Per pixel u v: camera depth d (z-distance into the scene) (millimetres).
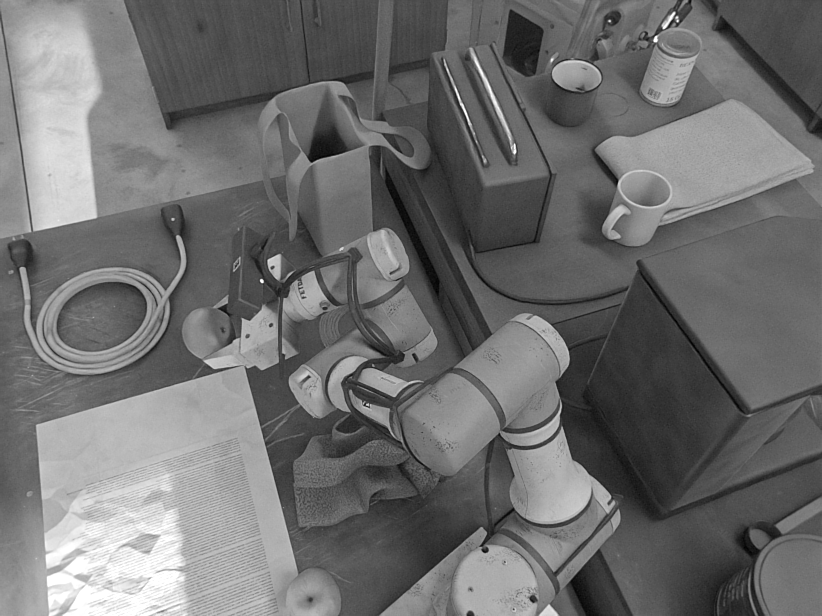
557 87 1326
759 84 2825
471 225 1178
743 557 947
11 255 1278
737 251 819
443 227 1236
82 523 1054
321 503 1068
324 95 1261
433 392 711
